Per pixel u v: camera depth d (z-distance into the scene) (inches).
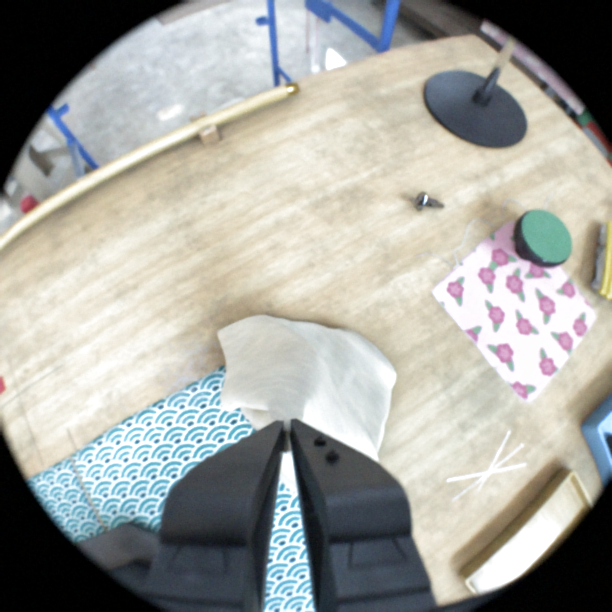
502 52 12.94
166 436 11.36
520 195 15.19
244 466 3.06
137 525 10.22
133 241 13.62
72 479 10.64
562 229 12.53
